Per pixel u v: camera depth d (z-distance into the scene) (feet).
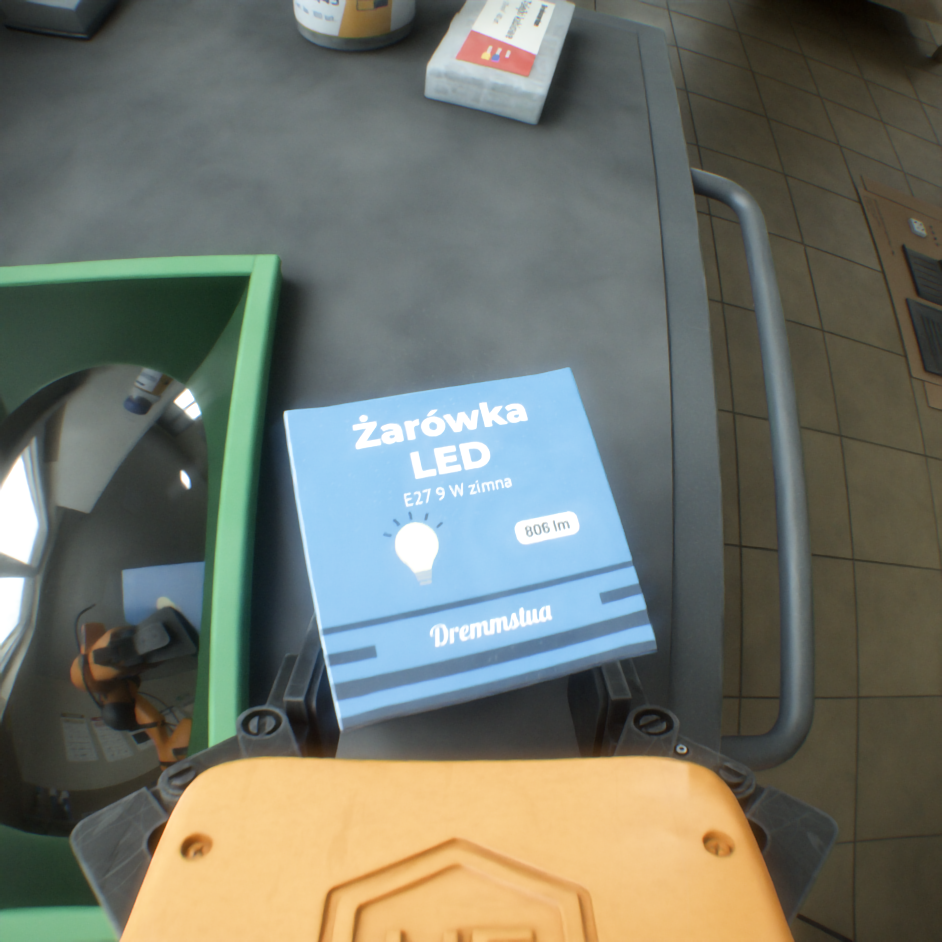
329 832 0.288
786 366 0.988
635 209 1.032
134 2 1.089
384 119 1.027
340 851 0.277
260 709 0.441
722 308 5.142
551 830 0.294
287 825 0.291
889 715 4.067
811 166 6.246
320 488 0.383
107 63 1.008
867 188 6.317
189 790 0.313
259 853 0.272
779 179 6.007
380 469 0.393
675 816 0.302
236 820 0.291
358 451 0.395
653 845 0.284
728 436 4.675
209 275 0.802
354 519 0.380
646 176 1.071
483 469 0.404
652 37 1.298
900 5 7.691
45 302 0.753
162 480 0.697
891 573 4.497
